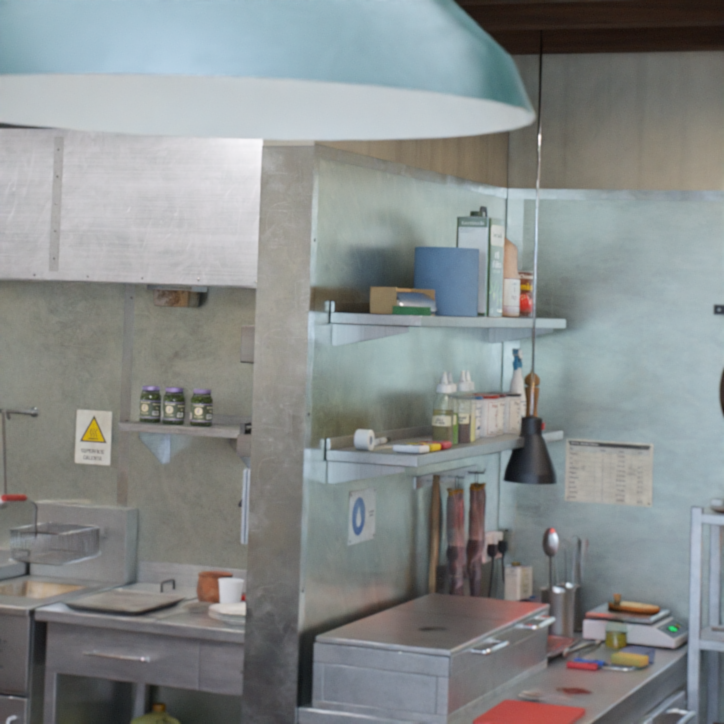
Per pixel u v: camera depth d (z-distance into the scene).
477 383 6.612
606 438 6.707
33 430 7.602
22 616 6.663
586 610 6.689
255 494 5.254
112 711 7.212
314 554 5.285
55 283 7.613
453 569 6.229
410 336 5.985
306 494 5.222
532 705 5.237
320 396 5.318
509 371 6.860
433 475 6.093
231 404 7.277
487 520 6.721
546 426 6.794
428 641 5.163
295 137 1.146
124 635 6.546
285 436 5.232
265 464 5.249
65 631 6.636
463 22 0.930
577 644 6.318
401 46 0.872
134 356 7.452
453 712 5.075
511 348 6.863
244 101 1.145
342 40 0.858
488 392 6.369
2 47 0.873
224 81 1.140
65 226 6.529
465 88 0.889
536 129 6.892
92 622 6.564
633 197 6.732
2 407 7.665
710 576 6.486
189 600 6.952
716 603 6.472
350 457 5.320
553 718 5.079
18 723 6.655
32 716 6.683
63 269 6.519
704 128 6.657
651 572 6.611
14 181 6.621
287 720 5.167
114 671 6.551
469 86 0.892
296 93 1.137
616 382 6.708
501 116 1.037
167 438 7.362
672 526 6.595
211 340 7.330
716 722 6.303
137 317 7.460
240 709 7.168
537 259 6.854
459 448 5.587
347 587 5.509
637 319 6.697
